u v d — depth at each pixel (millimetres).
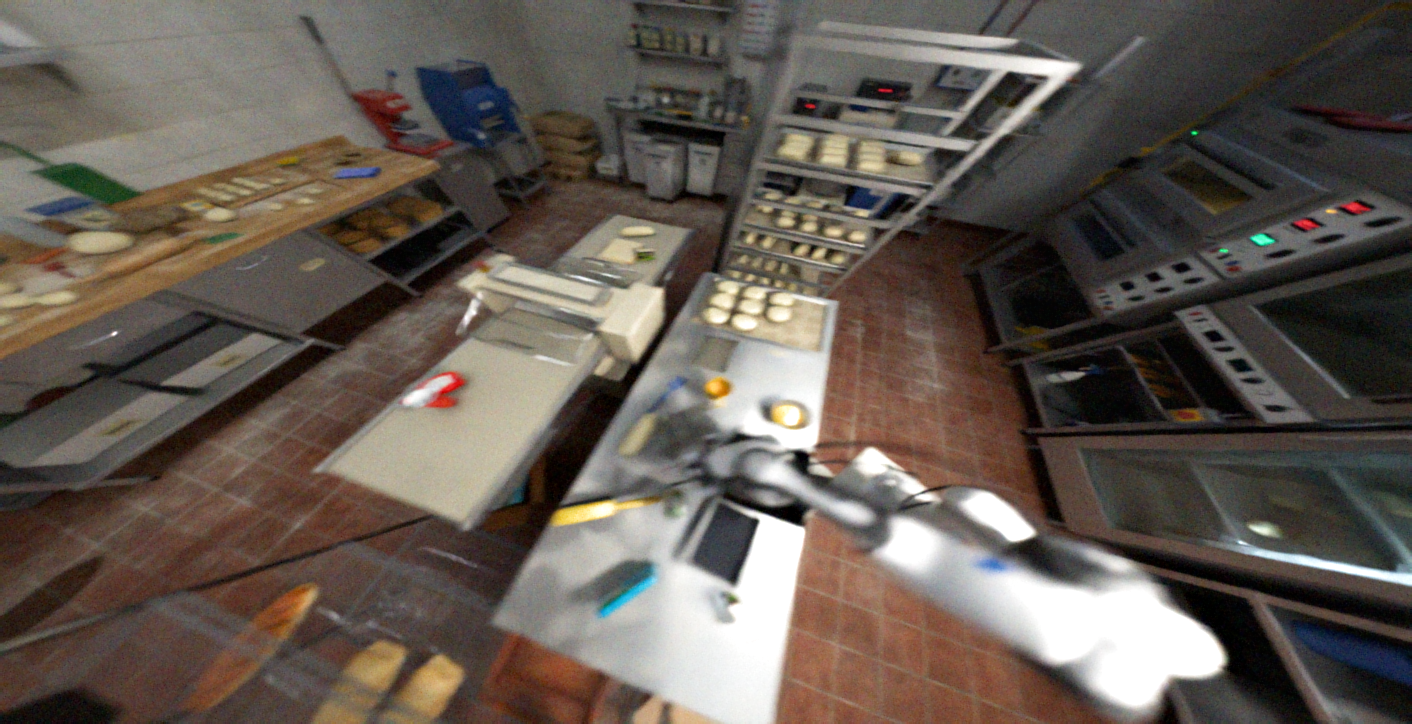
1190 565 1247
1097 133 2257
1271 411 1036
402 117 1968
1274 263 1117
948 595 327
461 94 2087
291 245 1489
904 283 2637
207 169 1545
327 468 781
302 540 1327
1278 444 1003
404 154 2076
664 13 2347
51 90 1163
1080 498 1395
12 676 1054
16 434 1237
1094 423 1691
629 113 2654
